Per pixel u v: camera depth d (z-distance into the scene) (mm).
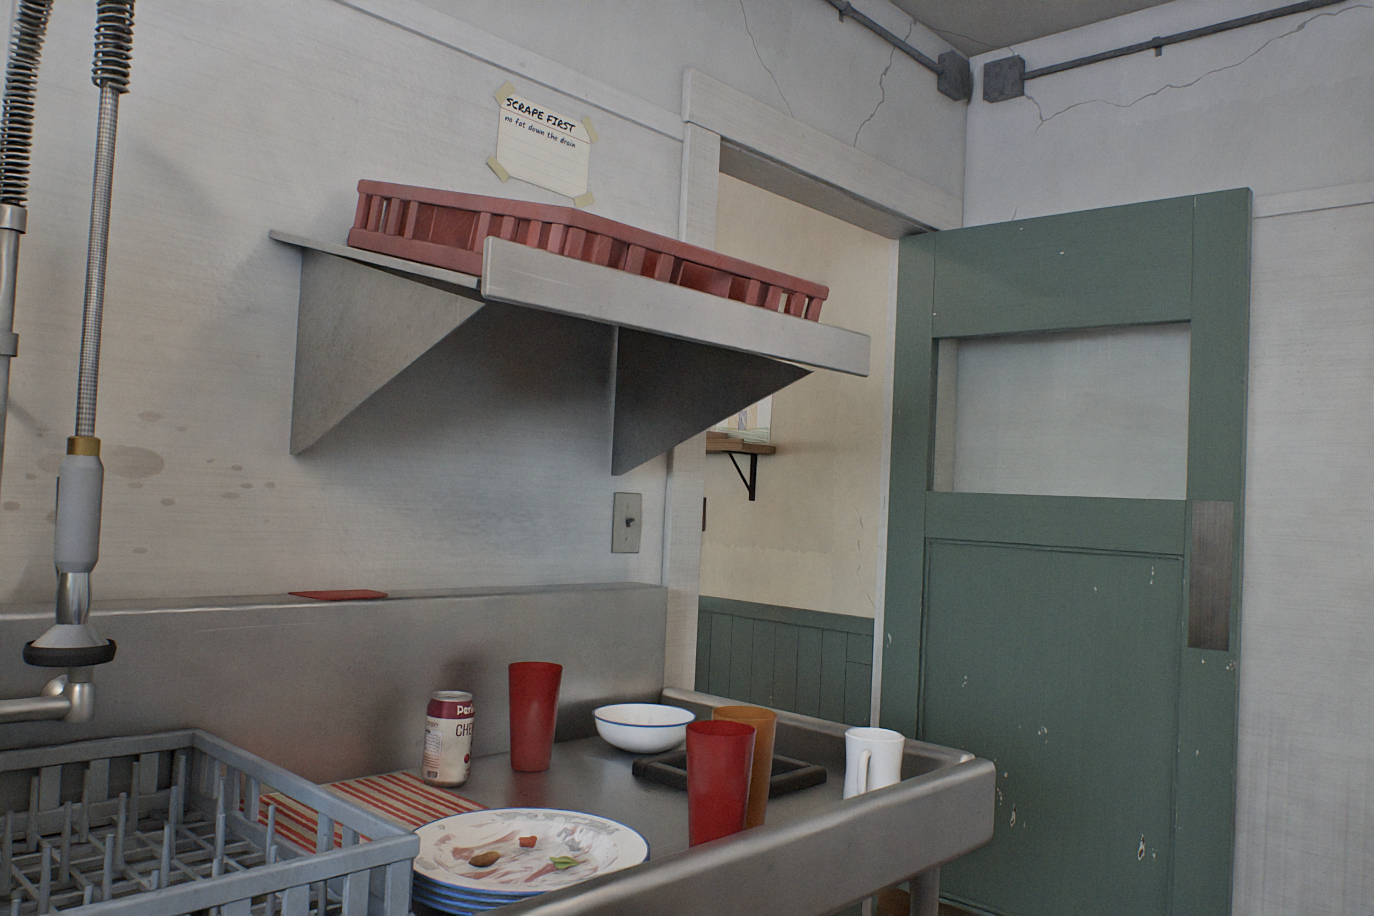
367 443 1561
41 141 1240
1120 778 2331
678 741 1646
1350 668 2189
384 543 1584
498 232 1337
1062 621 2441
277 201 1456
